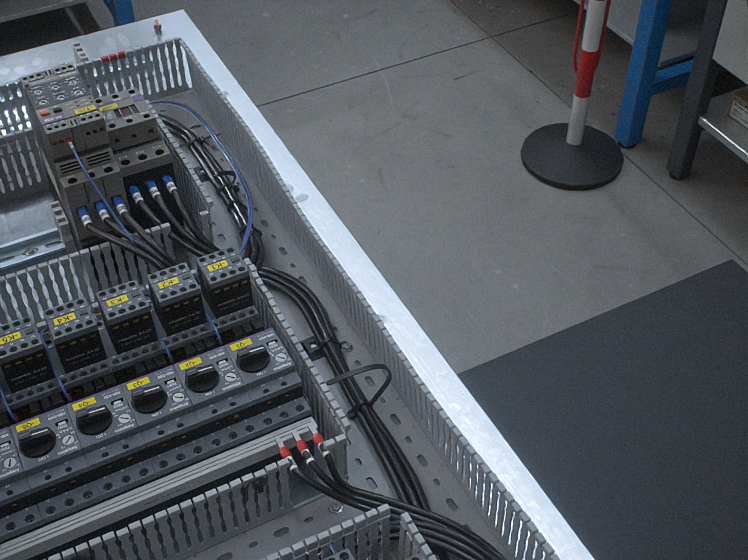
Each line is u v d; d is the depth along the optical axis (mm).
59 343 822
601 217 2428
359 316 956
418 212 2443
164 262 953
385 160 2586
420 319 2195
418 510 816
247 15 3091
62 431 787
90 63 1183
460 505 847
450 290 2257
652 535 1814
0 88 1149
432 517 814
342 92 2801
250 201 1079
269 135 1213
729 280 2270
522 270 2301
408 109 2743
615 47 2957
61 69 1002
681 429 1980
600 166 2513
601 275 2288
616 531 1820
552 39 2989
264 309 932
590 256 2333
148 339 867
